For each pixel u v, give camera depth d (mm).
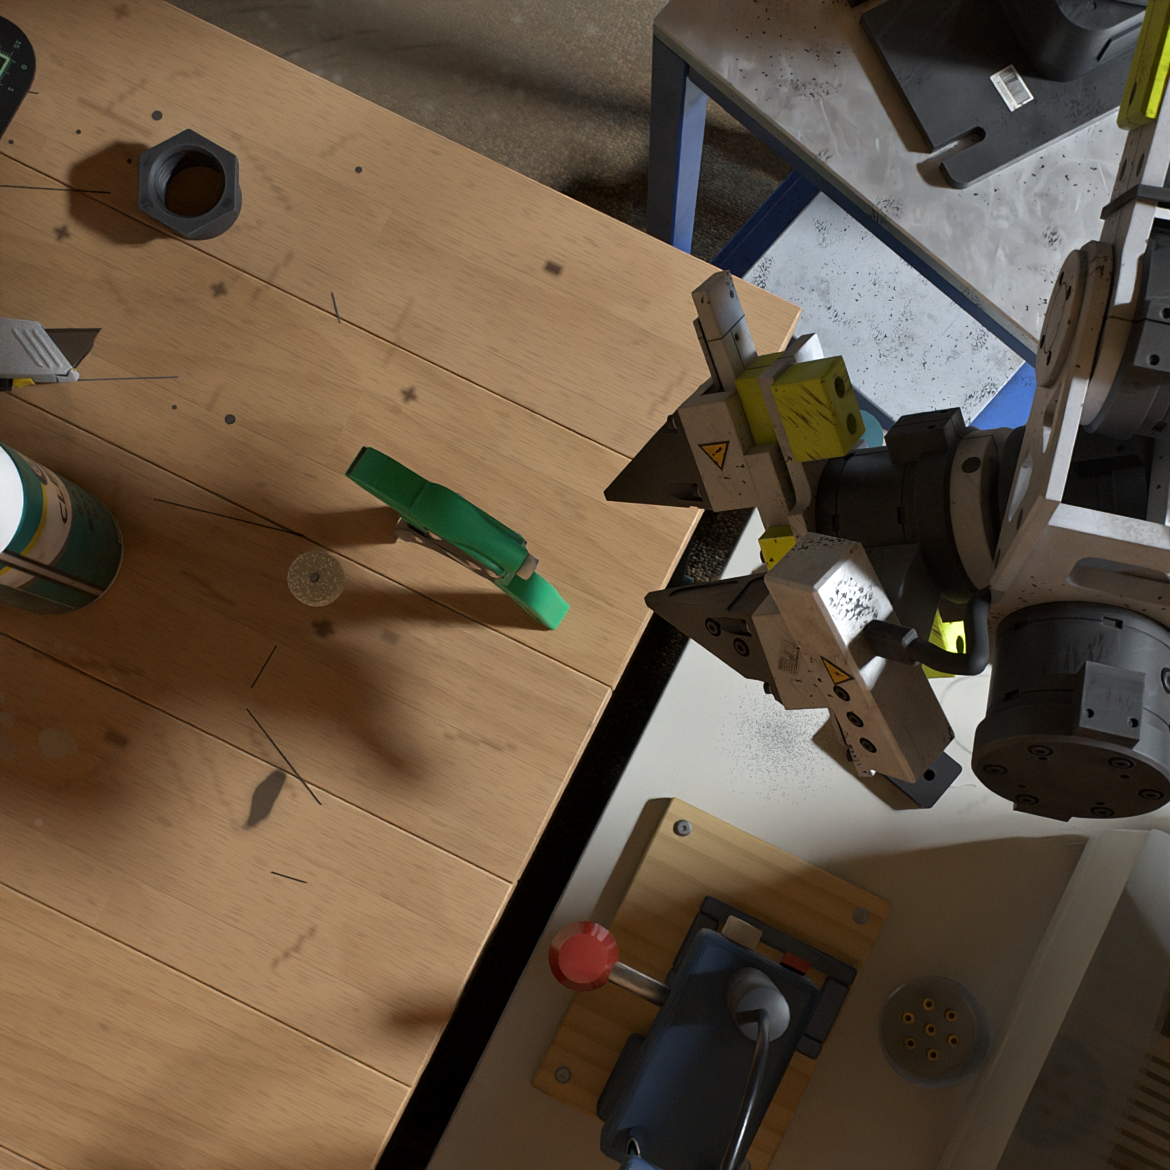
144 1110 851
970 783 1013
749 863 997
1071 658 573
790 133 953
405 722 869
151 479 883
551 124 1833
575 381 887
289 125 902
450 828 864
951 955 1003
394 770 867
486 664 872
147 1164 848
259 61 906
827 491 658
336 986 856
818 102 955
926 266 967
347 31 1845
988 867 1008
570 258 894
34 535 752
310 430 885
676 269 893
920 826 1011
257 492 882
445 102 1836
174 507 882
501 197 897
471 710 870
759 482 665
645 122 1832
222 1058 853
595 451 883
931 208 948
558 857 1753
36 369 871
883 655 600
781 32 959
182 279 894
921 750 627
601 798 1759
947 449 637
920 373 1476
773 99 955
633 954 992
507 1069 998
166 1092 852
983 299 944
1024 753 573
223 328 891
